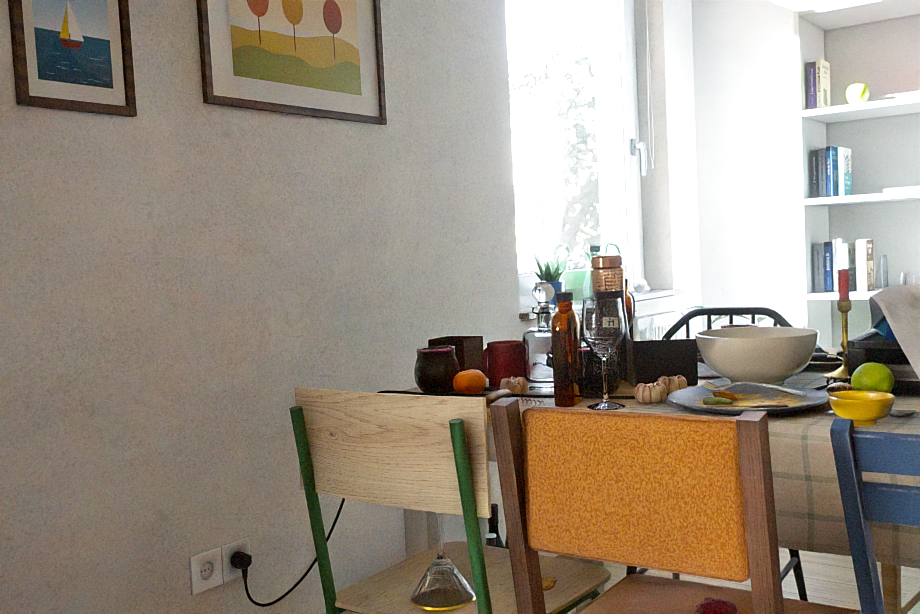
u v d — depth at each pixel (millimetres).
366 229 2489
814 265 3805
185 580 2009
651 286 4191
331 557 2370
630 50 4061
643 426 1218
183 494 2006
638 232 4112
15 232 1714
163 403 1967
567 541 1291
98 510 1844
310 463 1638
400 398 1504
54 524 1770
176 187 1999
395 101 2592
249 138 2164
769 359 1848
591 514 1264
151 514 1941
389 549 2553
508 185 3056
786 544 1493
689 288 4283
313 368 2324
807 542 1474
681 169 4220
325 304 2360
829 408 1644
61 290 1785
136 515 1913
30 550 1732
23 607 1721
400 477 1515
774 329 2047
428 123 2713
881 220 3918
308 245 2314
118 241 1884
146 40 1944
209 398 2064
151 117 1951
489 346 2076
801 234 3751
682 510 1192
